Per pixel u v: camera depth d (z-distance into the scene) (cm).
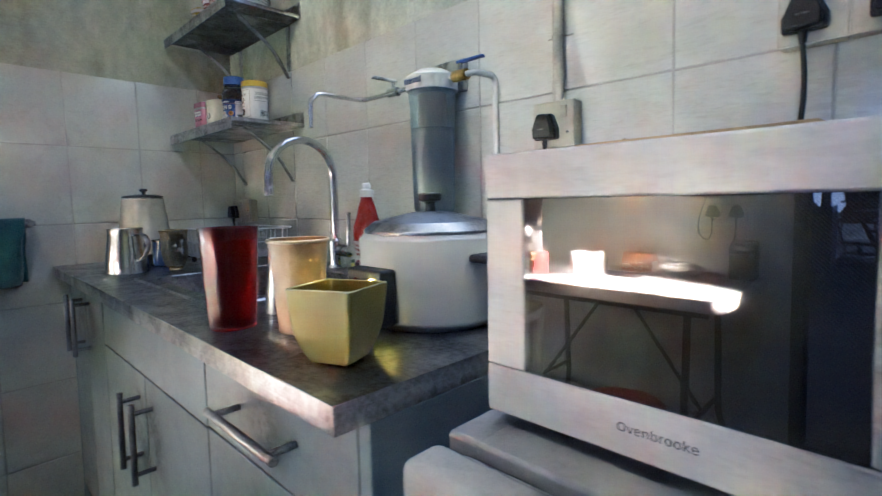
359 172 139.2
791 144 30.6
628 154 37.9
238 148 194.0
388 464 49.8
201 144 188.3
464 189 111.8
